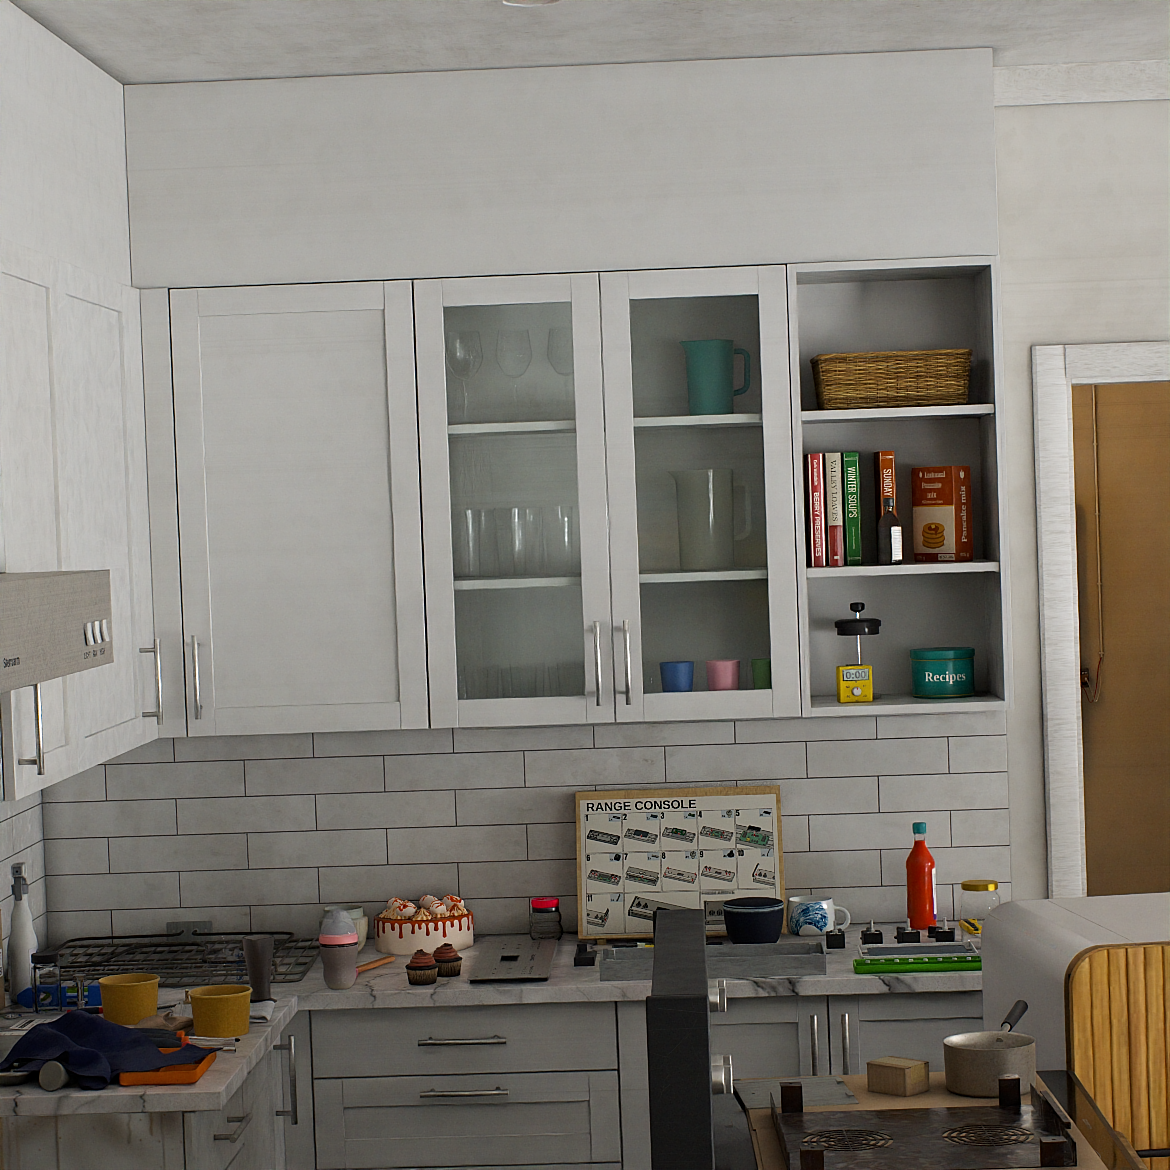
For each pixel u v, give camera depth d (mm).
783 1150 3727
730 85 5423
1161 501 8423
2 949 5153
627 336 5427
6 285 4417
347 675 5482
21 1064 4517
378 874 5815
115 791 5831
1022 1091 4057
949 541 5528
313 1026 5228
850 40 5258
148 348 5467
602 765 5788
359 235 5462
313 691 5486
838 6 4889
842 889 5777
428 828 5808
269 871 5824
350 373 5461
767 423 5423
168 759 5824
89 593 4149
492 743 5796
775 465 5425
